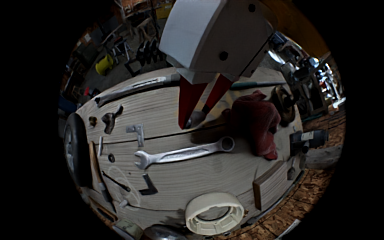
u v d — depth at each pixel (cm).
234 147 21.3
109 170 14.2
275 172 16.5
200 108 23.2
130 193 13.6
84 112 16.4
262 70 31.9
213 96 14.8
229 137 20.1
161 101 22.5
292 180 18.9
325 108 50.6
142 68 126.9
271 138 16.2
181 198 16.1
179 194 16.4
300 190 12.5
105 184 11.6
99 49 130.1
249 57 6.8
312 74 68.7
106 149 16.0
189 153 18.9
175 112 22.2
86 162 9.5
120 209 9.3
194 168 19.0
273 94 24.3
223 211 15.4
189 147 20.3
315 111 84.1
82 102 85.7
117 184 13.2
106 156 15.4
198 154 19.0
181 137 20.7
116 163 15.7
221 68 5.5
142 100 22.0
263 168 20.3
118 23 132.0
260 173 19.7
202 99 23.9
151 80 21.6
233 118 18.2
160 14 199.5
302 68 101.8
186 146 20.3
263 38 5.2
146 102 22.0
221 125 24.4
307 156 26.6
